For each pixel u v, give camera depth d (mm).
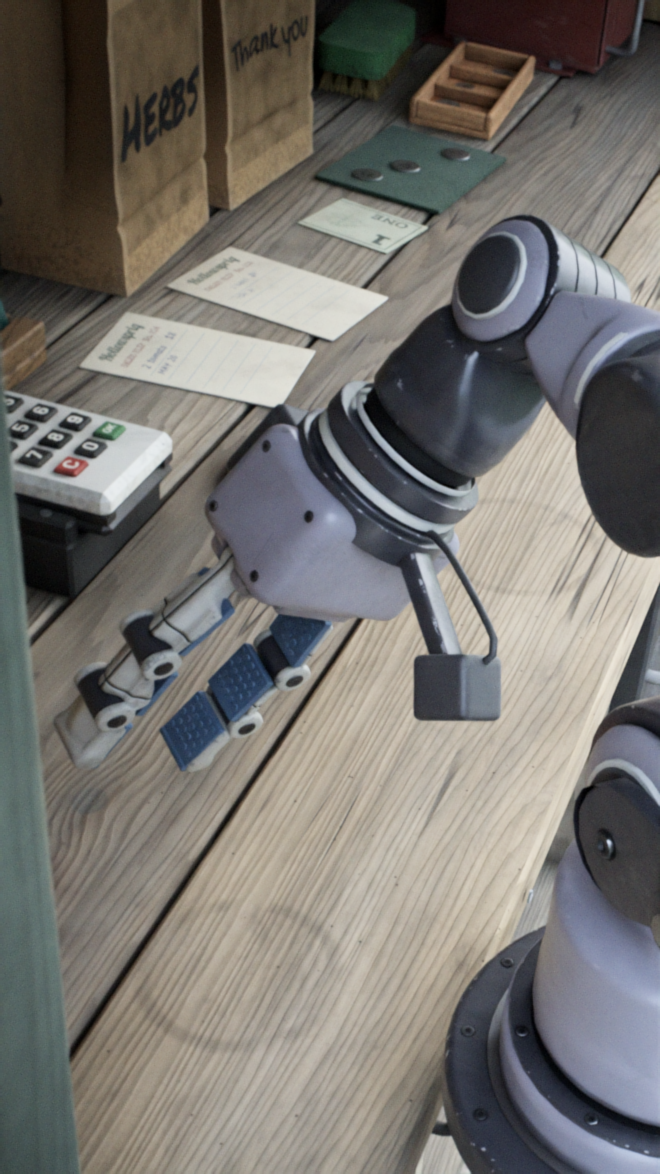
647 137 1544
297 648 657
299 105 1331
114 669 614
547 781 814
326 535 569
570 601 937
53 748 774
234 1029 665
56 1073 293
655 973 542
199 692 679
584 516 1010
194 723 680
